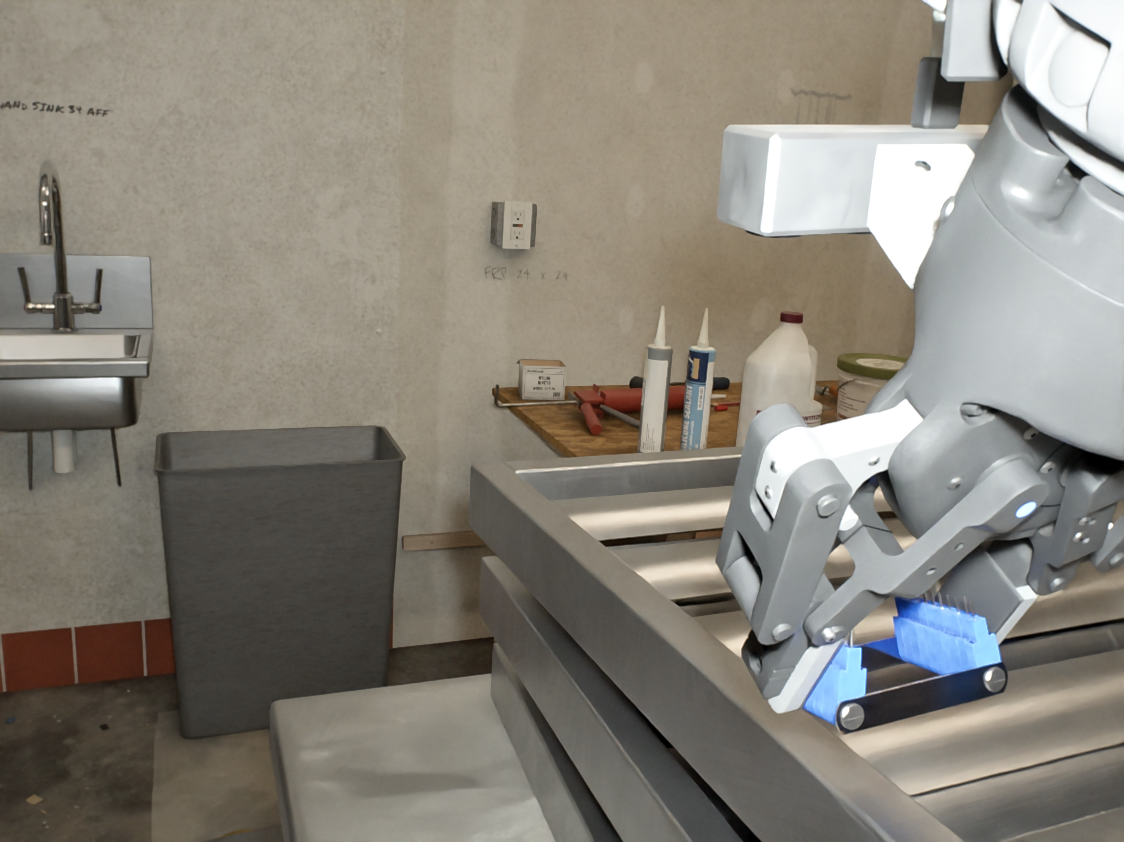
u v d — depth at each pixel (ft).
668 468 2.170
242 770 6.886
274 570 7.036
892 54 8.910
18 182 6.820
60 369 6.126
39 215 6.235
